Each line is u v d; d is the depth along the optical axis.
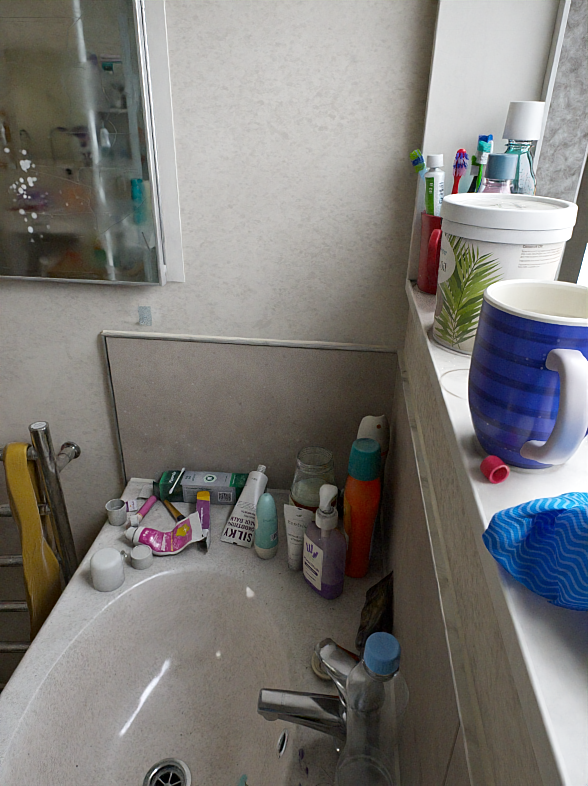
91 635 0.766
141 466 1.050
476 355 0.367
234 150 0.787
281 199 0.811
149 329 0.929
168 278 0.881
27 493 0.959
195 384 0.956
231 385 0.949
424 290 0.746
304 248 0.840
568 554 0.253
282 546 0.909
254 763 0.695
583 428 0.295
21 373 0.996
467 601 0.395
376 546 0.913
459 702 0.355
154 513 0.979
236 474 1.017
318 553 0.781
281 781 0.599
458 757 0.355
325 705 0.606
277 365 0.923
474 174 0.696
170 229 0.845
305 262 0.849
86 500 1.116
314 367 0.917
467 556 0.403
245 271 0.866
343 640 0.749
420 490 0.576
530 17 0.648
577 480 0.366
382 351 0.889
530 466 0.373
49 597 1.061
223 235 0.844
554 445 0.307
